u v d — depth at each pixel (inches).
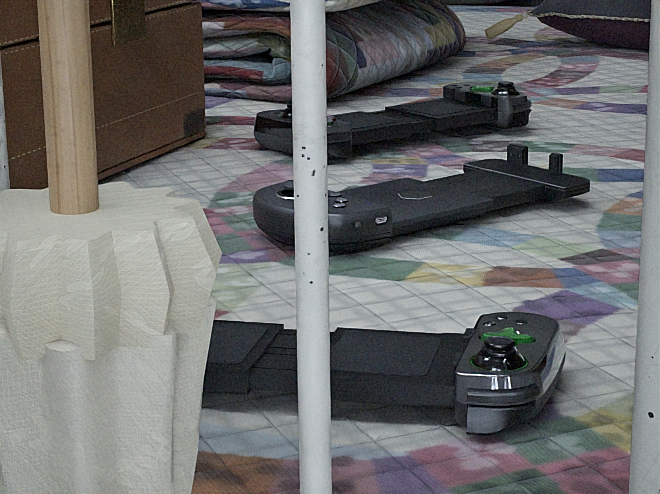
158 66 42.99
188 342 17.43
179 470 18.01
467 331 25.22
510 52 63.90
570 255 33.45
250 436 23.85
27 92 36.98
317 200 17.58
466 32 69.71
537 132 47.17
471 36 68.33
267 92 52.00
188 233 16.73
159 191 17.95
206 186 40.41
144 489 17.23
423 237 34.84
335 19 53.62
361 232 33.10
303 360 18.15
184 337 17.37
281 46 52.04
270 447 23.41
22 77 36.72
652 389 16.17
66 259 15.97
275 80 52.00
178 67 44.11
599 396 24.97
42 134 37.78
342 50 51.72
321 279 17.87
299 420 18.45
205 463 22.85
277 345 25.90
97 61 39.89
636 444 16.59
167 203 17.36
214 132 47.03
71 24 16.34
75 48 16.43
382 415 24.59
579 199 38.67
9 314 15.84
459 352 24.22
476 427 23.14
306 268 17.80
